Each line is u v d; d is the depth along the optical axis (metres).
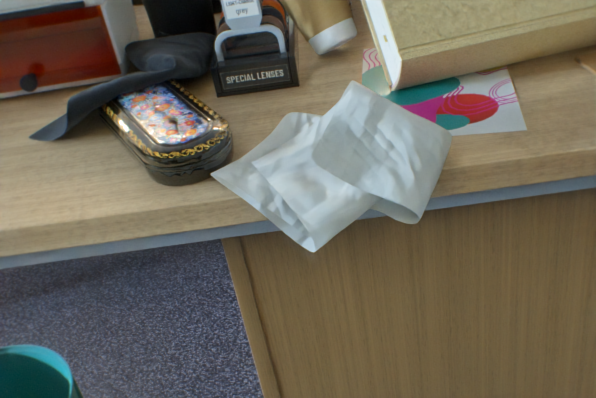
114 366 1.407
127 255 1.699
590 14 0.576
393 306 0.749
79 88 0.713
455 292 0.741
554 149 0.509
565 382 0.831
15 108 0.694
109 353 1.438
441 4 0.572
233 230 0.580
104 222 0.522
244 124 0.603
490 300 0.750
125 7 0.751
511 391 0.835
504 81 0.603
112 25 0.685
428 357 0.796
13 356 1.102
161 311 1.520
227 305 1.508
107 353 1.439
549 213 0.688
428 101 0.592
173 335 1.456
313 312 0.748
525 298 0.751
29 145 0.626
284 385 0.811
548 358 0.806
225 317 1.478
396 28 0.564
